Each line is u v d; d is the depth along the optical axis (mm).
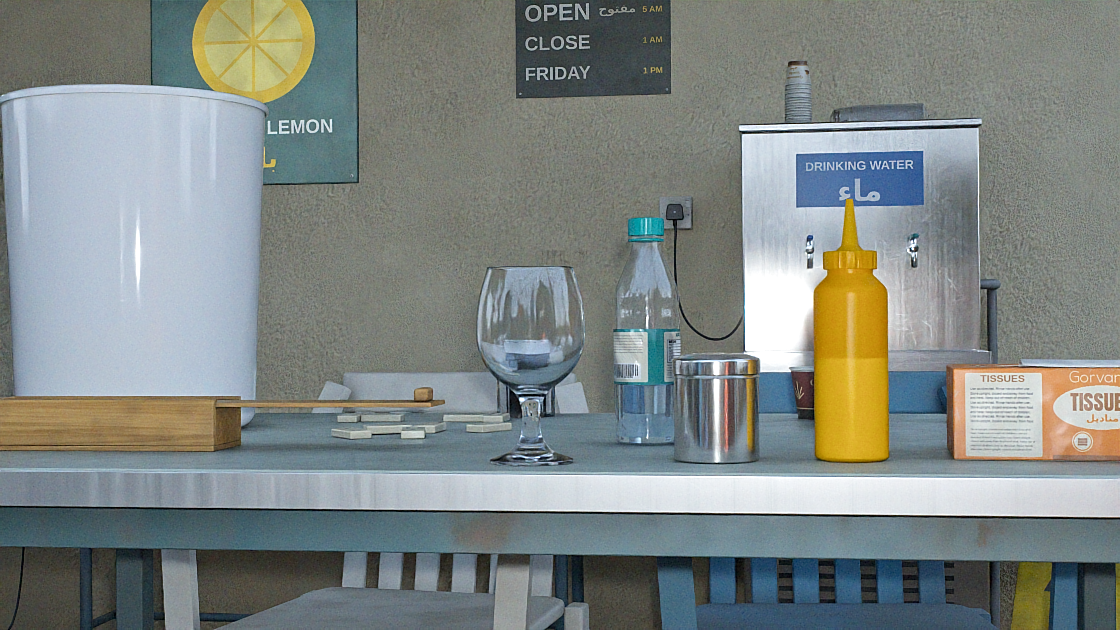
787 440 1418
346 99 4084
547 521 1196
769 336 3583
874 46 3884
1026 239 3826
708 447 1190
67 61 4206
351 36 4083
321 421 1745
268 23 4117
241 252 1597
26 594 4217
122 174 1510
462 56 4042
